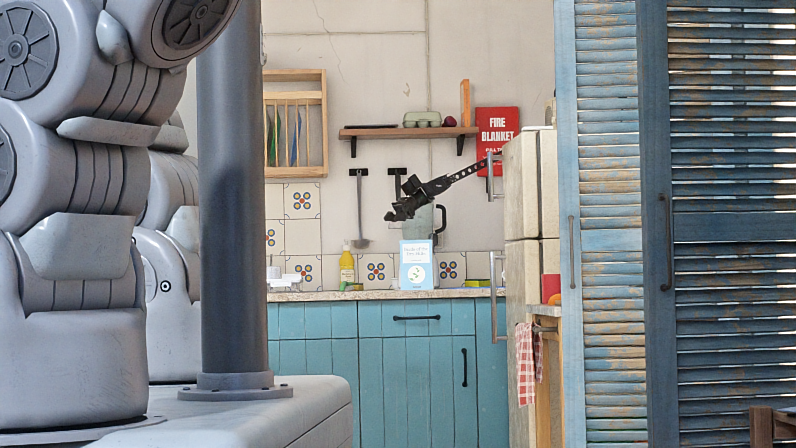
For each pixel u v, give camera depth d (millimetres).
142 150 1045
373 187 6570
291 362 5945
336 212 6557
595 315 4617
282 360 5943
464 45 6614
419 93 6596
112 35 946
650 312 3462
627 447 4597
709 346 3499
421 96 6596
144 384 1017
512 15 6631
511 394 5791
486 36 6621
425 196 6023
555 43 4646
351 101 6577
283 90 6562
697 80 3521
